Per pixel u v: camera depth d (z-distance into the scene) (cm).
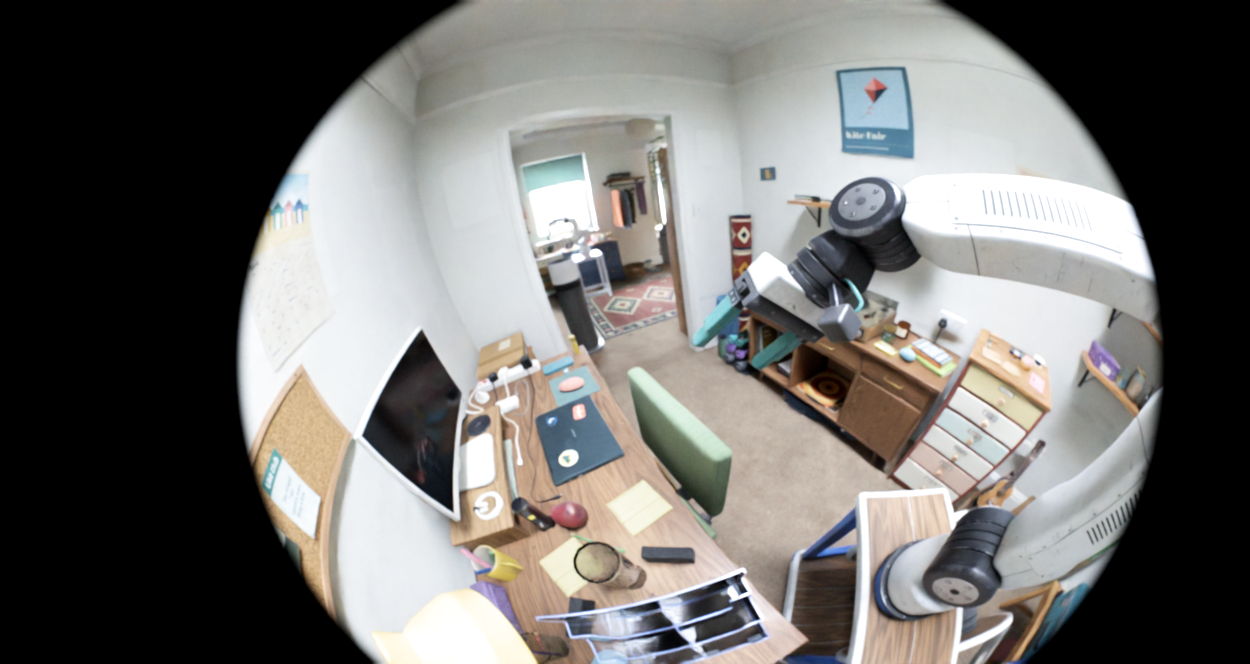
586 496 62.5
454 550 40.4
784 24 56.2
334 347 24.4
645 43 78.1
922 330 118.5
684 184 157.3
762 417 175.5
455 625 7.0
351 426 25.7
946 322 100.1
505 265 128.5
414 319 70.2
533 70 63.8
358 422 28.6
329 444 16.4
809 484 131.6
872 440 125.8
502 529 43.8
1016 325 70.0
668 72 100.9
